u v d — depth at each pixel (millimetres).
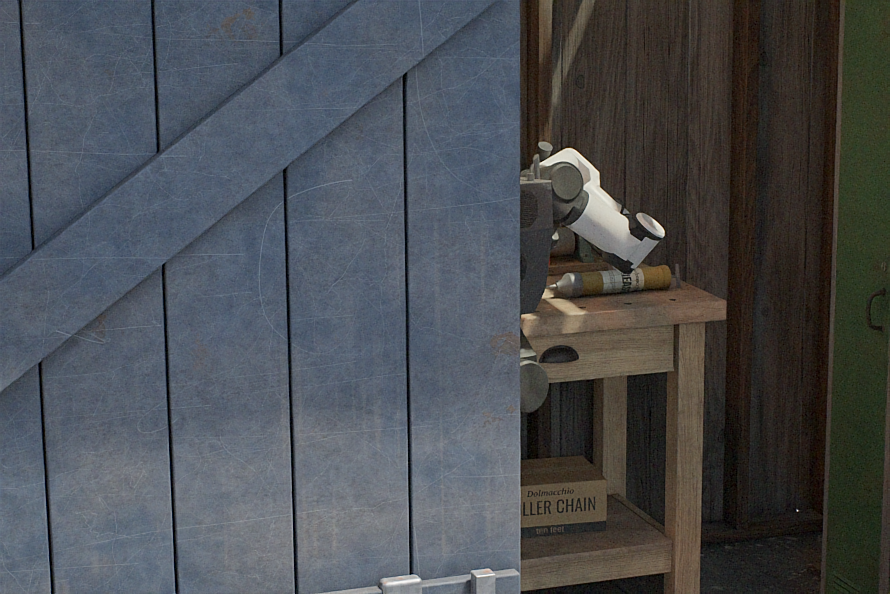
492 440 2460
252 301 2329
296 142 2285
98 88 2223
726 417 5902
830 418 5083
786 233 5852
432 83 2342
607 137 5614
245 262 2316
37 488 2295
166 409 2324
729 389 5869
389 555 2449
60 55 2202
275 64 2262
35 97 2203
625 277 5096
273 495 2386
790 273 5883
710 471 5938
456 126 2362
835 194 4967
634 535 5238
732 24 5661
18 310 2226
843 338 4987
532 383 4290
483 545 2486
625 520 5355
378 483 2425
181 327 2309
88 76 2216
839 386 5025
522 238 4265
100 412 2300
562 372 4990
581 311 4928
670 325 5056
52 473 2297
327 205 2333
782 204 5828
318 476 2399
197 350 2320
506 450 2469
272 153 2279
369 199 2347
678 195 5719
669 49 5617
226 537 2379
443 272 2395
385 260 2369
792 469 6024
